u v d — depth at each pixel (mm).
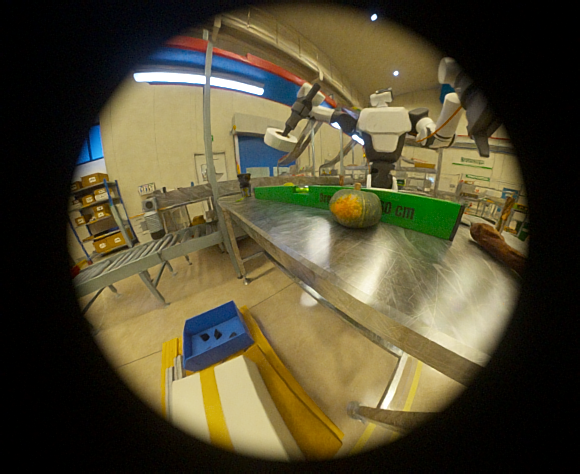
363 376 347
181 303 732
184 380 138
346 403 252
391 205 149
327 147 5813
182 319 605
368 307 56
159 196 533
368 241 116
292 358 479
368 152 545
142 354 283
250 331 518
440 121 185
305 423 133
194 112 2001
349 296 66
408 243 104
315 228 156
